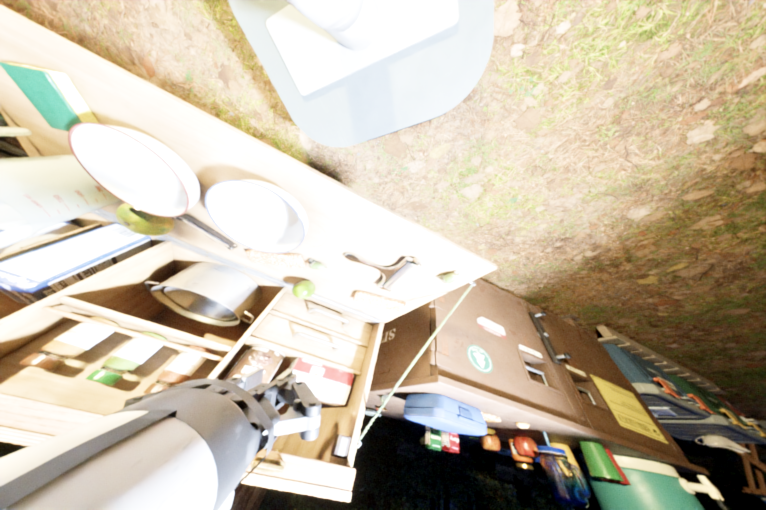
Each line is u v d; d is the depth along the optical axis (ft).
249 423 0.392
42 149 1.208
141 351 1.235
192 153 1.066
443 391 1.902
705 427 4.551
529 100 2.221
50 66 0.883
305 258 1.527
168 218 1.375
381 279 1.556
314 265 1.481
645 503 2.296
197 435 0.302
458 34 1.402
